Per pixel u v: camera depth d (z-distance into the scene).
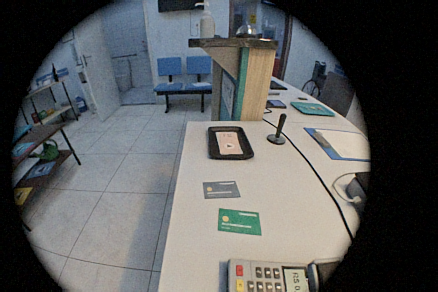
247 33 0.510
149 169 1.605
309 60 2.489
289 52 2.462
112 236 1.048
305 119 0.702
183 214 0.335
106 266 0.888
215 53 0.576
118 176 1.539
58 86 2.671
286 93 1.062
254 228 0.301
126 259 0.926
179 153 1.810
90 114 3.049
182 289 0.227
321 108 0.824
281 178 0.406
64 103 2.684
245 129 0.631
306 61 2.510
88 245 0.992
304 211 0.323
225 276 0.239
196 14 2.236
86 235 1.050
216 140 0.568
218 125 0.669
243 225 0.307
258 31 4.875
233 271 0.219
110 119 2.743
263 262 0.226
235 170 0.439
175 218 0.329
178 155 1.779
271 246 0.271
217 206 0.348
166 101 2.892
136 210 1.218
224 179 0.413
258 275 0.210
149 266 0.894
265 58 0.533
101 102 2.584
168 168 1.605
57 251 0.940
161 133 2.217
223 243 0.283
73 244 0.992
